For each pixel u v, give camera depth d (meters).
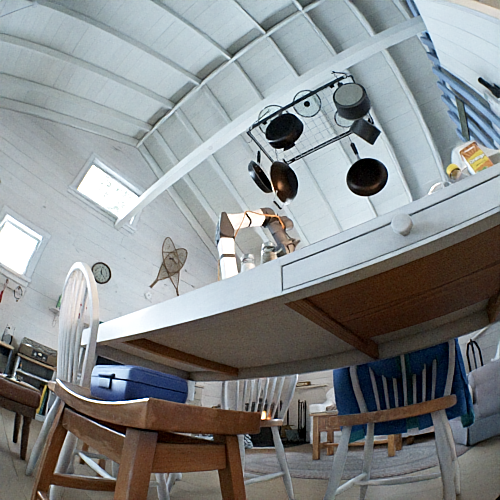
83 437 0.349
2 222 2.400
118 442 0.291
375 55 2.777
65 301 0.929
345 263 0.427
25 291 2.407
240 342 0.959
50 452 0.372
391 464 1.283
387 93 3.003
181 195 5.095
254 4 2.599
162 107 4.121
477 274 0.422
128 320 0.848
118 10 2.195
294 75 3.195
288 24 2.939
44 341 2.392
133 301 3.586
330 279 0.432
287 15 2.834
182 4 2.401
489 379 1.214
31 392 0.847
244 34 3.079
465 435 1.137
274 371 1.235
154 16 2.462
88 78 3.025
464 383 0.692
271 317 0.740
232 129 2.451
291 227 1.248
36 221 2.768
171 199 4.958
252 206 4.701
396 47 2.592
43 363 1.995
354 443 1.947
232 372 1.339
